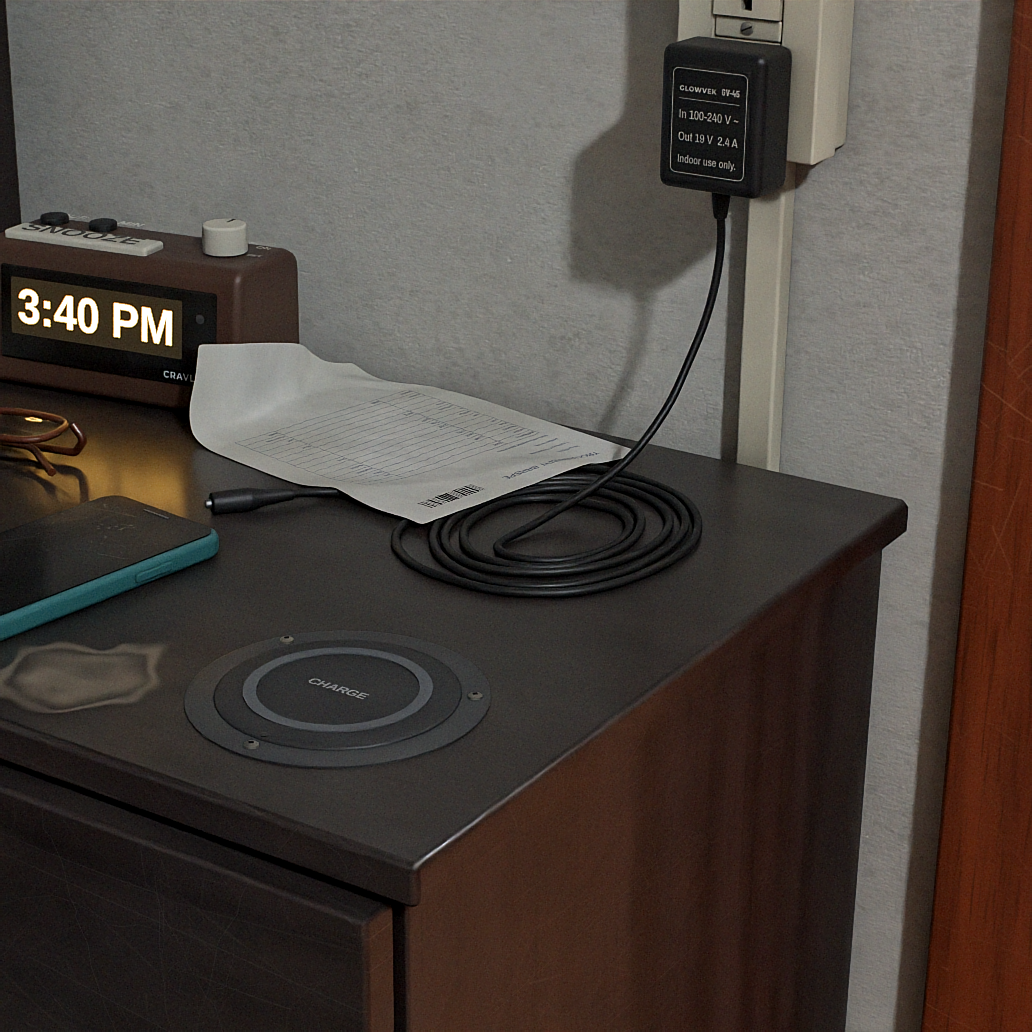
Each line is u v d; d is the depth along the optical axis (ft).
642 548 3.221
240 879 2.541
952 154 3.343
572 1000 2.904
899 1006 3.880
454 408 3.812
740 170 3.271
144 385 3.787
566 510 3.391
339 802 2.548
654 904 3.057
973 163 3.330
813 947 3.613
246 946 2.567
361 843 2.465
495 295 3.879
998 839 3.591
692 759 3.062
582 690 2.821
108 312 3.777
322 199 4.020
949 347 3.443
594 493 3.444
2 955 2.825
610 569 3.182
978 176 3.332
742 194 3.286
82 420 3.749
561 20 3.637
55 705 2.768
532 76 3.700
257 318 3.731
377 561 3.201
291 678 2.823
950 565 3.559
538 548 3.251
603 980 2.971
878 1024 3.916
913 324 3.464
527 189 3.775
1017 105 3.197
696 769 3.080
